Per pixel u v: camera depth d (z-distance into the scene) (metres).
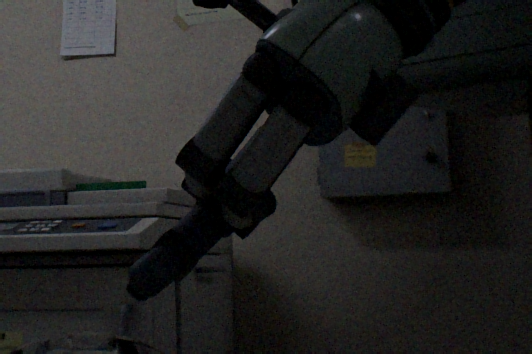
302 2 0.528
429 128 2.537
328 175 2.596
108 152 2.890
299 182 2.714
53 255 2.143
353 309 2.622
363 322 2.609
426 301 2.570
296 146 0.499
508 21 1.022
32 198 2.316
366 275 2.625
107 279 2.097
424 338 2.558
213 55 2.838
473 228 2.562
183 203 2.325
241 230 0.535
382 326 2.594
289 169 2.727
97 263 2.111
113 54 2.929
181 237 0.540
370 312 2.608
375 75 0.509
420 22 0.519
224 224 0.547
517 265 2.516
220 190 0.508
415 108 2.554
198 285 2.331
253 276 2.713
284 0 2.800
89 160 2.904
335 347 2.621
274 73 0.499
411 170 2.535
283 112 0.496
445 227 2.583
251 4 0.545
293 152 0.500
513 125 2.569
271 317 2.683
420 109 2.550
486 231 2.551
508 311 2.506
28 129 2.975
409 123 2.554
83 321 2.100
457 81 1.064
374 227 2.637
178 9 2.887
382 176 2.555
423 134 2.539
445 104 1.184
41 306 2.132
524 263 2.512
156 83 2.877
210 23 2.855
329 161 2.601
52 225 2.159
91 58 2.948
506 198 2.548
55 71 2.977
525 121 2.561
